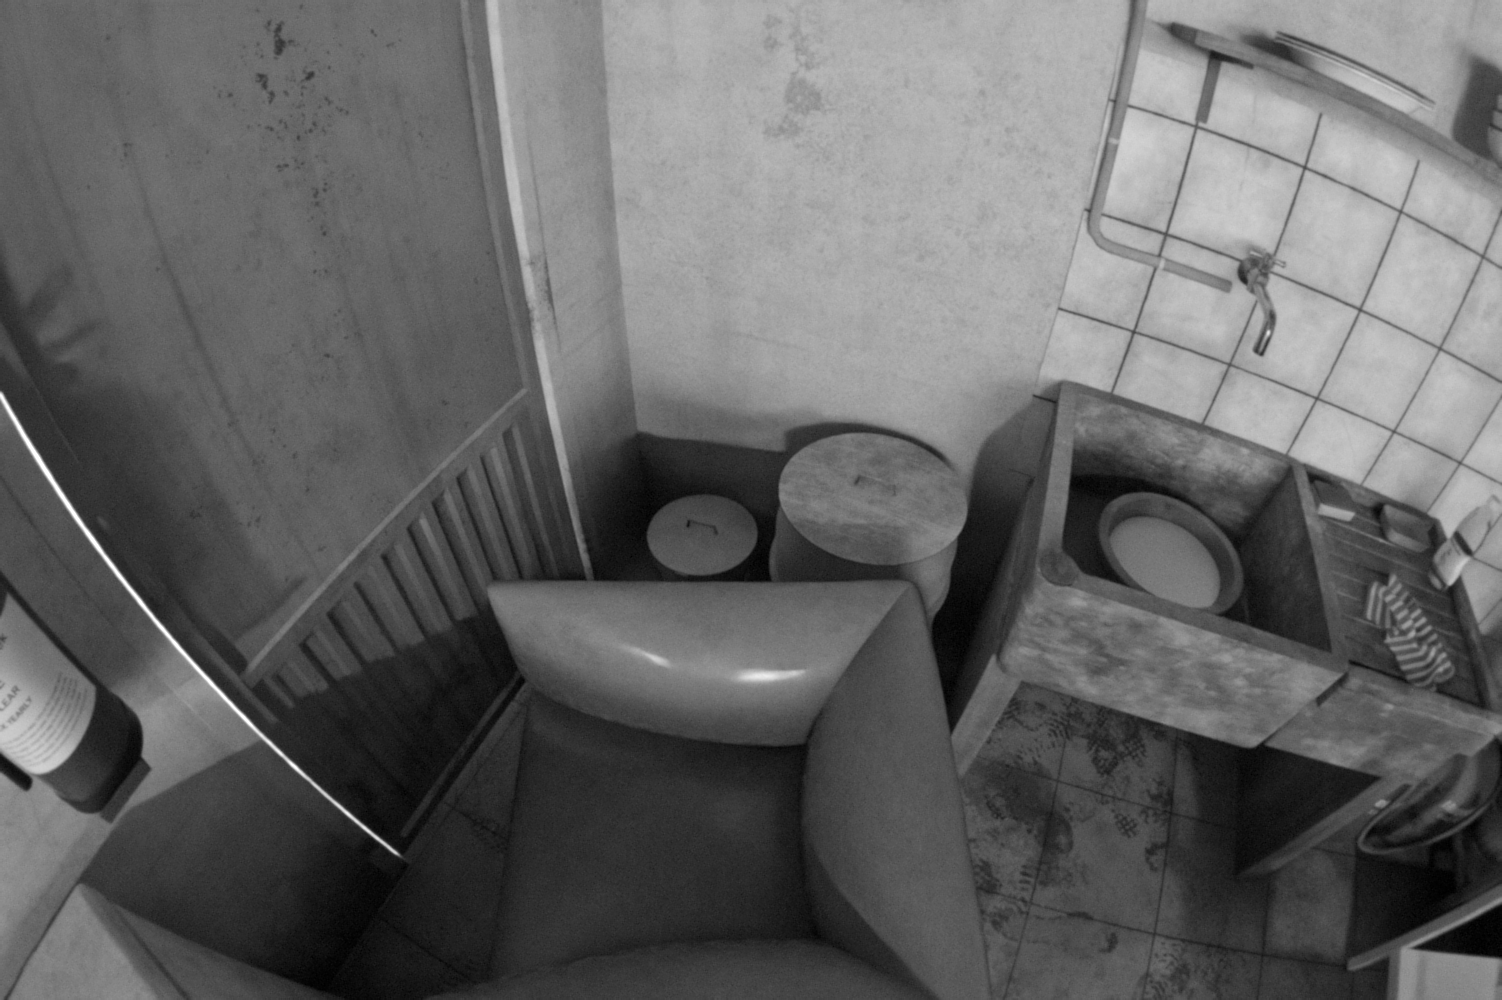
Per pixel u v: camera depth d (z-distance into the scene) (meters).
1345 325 0.926
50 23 0.322
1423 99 0.517
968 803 1.516
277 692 0.950
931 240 1.207
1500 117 0.490
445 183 1.002
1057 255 1.122
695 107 1.199
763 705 1.042
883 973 0.701
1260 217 0.898
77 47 0.369
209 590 0.790
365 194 0.866
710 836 0.986
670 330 1.596
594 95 1.207
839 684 1.035
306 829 1.010
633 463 1.906
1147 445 1.233
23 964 0.417
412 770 1.372
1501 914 1.019
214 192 0.632
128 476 0.627
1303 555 0.976
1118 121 0.896
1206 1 0.724
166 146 0.540
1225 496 1.215
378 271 0.948
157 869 0.685
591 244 1.393
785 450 1.702
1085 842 1.427
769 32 1.048
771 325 1.478
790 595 1.052
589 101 1.202
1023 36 0.895
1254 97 0.780
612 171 1.363
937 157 1.096
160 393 0.649
